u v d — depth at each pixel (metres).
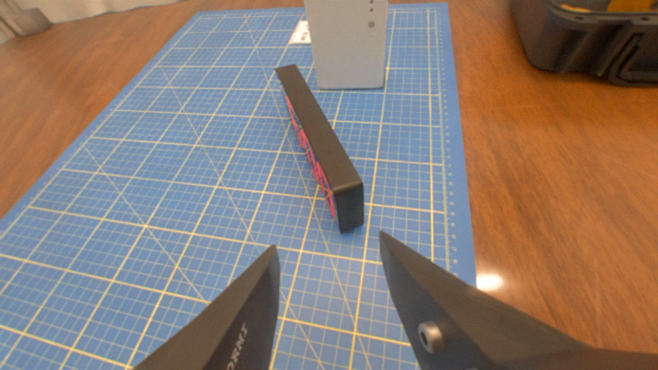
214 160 0.293
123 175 0.296
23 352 0.201
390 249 0.083
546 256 0.201
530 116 0.281
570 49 0.281
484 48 0.358
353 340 0.183
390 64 0.356
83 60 0.474
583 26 0.252
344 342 0.183
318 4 0.261
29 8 0.576
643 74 0.279
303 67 0.375
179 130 0.329
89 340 0.202
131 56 0.460
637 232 0.203
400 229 0.224
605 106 0.277
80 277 0.232
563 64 0.291
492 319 0.051
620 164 0.237
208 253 0.232
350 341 0.183
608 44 0.270
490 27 0.385
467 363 0.050
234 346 0.060
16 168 0.328
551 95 0.295
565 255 0.200
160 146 0.316
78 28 0.563
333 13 0.266
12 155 0.344
